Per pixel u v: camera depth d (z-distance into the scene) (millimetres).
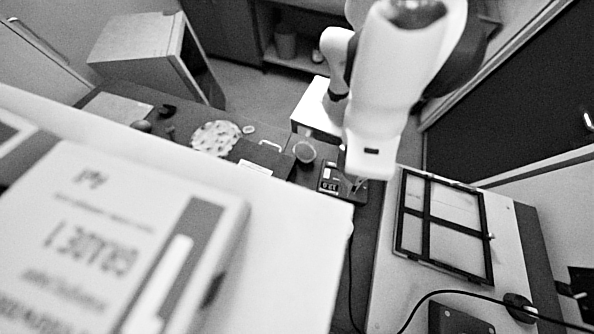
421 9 158
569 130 704
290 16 2026
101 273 126
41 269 126
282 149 743
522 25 997
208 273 128
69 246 133
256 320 147
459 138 1290
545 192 665
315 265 166
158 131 766
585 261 524
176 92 1182
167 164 207
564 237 581
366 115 226
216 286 147
